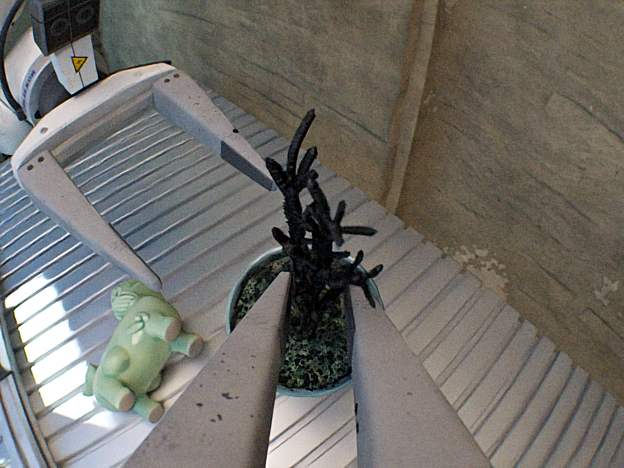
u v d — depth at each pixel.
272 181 0.215
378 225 0.511
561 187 0.464
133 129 0.686
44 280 0.444
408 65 0.493
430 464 0.058
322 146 0.792
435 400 0.077
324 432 0.330
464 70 0.505
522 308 0.636
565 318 0.549
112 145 0.655
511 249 0.603
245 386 0.084
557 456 0.276
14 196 0.567
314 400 0.353
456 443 0.062
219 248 0.486
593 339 0.503
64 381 0.349
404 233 0.501
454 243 0.720
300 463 0.317
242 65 0.870
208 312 0.423
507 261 0.622
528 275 0.591
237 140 0.223
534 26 0.369
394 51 0.511
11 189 0.581
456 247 0.721
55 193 0.175
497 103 0.489
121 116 0.230
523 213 0.547
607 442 0.268
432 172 0.677
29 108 0.211
